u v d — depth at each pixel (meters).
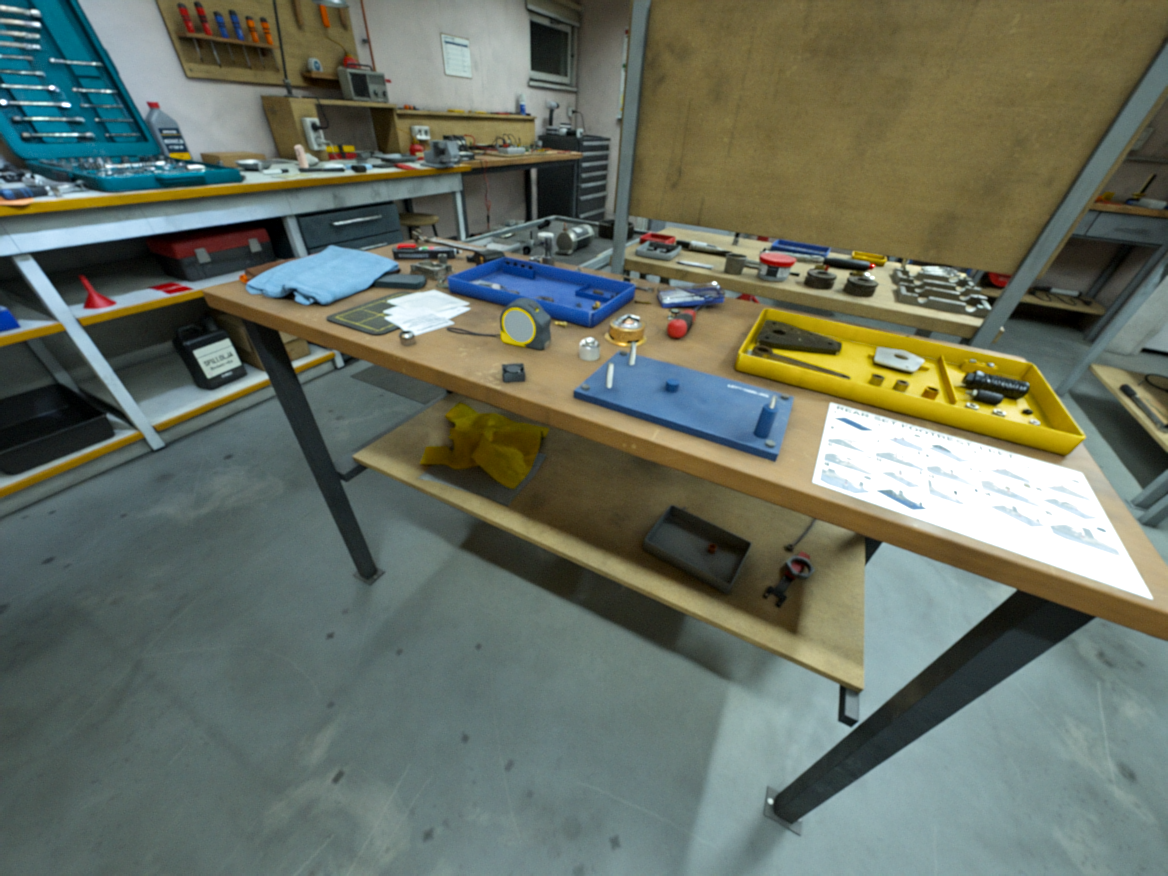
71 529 1.463
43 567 1.345
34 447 1.499
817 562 0.959
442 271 0.933
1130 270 3.316
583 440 1.265
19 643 1.162
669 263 1.141
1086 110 0.691
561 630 1.279
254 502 1.605
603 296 0.860
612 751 1.044
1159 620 0.369
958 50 0.717
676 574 0.912
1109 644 1.346
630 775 1.008
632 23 0.874
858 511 0.442
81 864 0.843
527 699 1.125
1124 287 3.313
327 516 1.572
